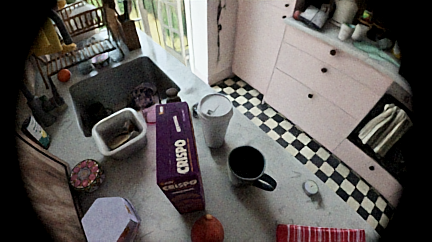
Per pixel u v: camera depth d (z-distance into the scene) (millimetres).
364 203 1246
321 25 1111
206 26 1572
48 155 396
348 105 1182
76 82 723
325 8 1206
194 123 583
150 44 930
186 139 287
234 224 395
